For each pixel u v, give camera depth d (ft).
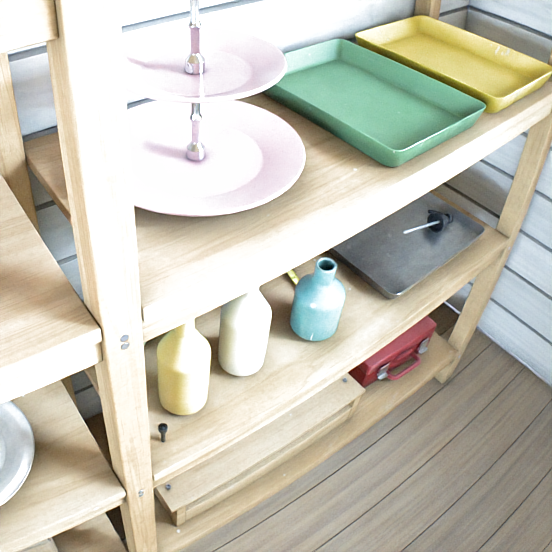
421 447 3.604
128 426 1.893
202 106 2.518
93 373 2.700
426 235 3.324
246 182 2.057
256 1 2.814
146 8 2.526
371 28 3.343
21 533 1.982
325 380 2.583
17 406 2.468
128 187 1.380
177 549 2.870
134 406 1.846
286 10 2.934
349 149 2.270
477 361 4.178
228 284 1.814
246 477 3.059
